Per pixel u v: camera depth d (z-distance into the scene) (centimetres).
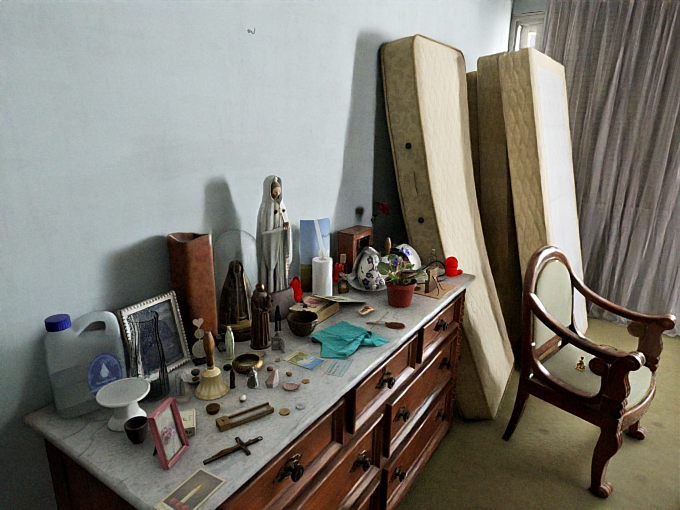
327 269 163.5
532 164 245.1
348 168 195.9
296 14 151.9
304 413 100.8
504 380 242.7
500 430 221.0
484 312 238.1
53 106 94.8
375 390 137.4
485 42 319.8
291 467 102.4
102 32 100.6
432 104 204.8
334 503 126.7
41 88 92.5
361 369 119.5
